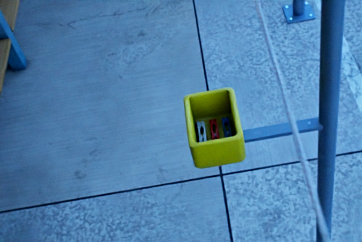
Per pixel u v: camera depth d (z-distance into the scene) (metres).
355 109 2.273
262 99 2.400
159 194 2.161
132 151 2.332
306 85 2.409
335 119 1.126
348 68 2.431
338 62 1.004
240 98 2.426
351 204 1.986
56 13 3.106
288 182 2.094
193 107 1.179
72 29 2.980
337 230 1.928
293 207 2.019
